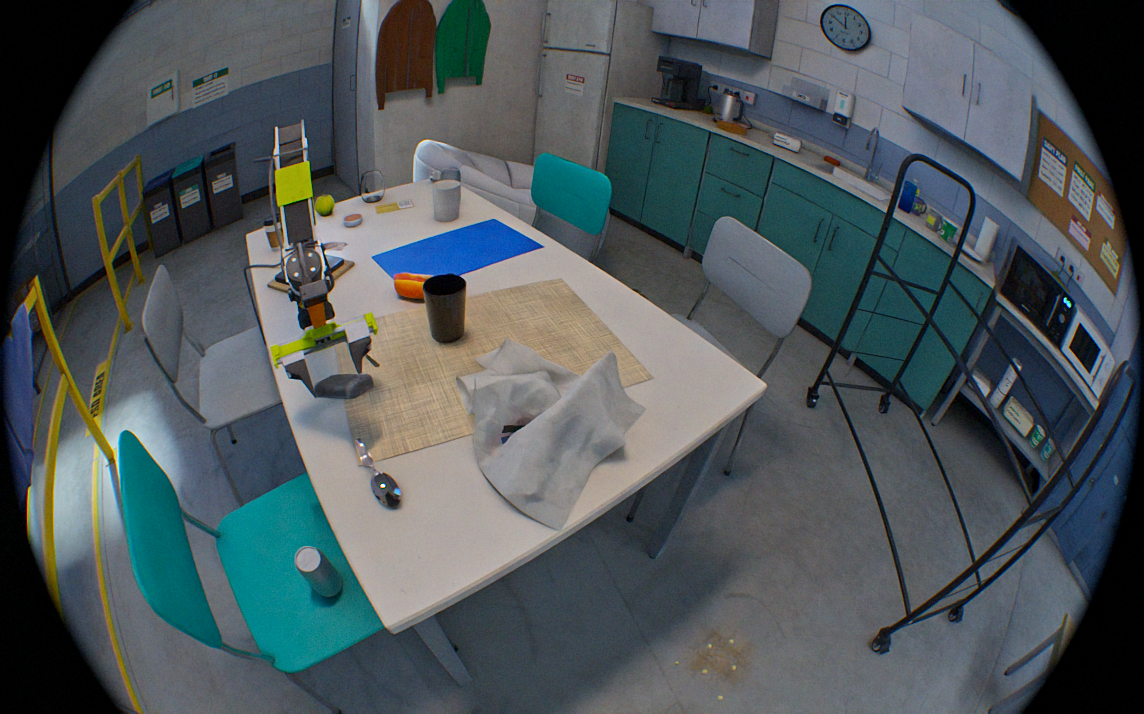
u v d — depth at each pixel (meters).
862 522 1.468
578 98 2.908
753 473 1.644
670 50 2.830
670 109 2.618
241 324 2.017
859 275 1.986
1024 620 0.876
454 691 0.964
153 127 2.096
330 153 3.738
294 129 0.649
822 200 1.997
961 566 1.241
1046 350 1.178
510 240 1.241
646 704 0.980
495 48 2.765
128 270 2.439
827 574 1.302
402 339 0.884
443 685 0.973
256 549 0.759
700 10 2.176
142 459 0.524
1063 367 1.063
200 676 0.715
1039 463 1.302
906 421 1.931
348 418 0.716
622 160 2.961
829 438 1.809
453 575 0.541
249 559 0.735
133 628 0.686
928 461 1.720
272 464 1.429
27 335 0.460
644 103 2.681
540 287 1.069
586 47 2.629
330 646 0.646
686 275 2.747
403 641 1.055
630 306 1.048
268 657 0.569
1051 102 0.713
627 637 1.146
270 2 2.189
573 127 3.072
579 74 2.795
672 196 2.769
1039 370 1.495
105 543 0.871
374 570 0.526
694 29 2.294
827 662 1.039
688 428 0.780
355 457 0.661
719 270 1.405
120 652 0.554
